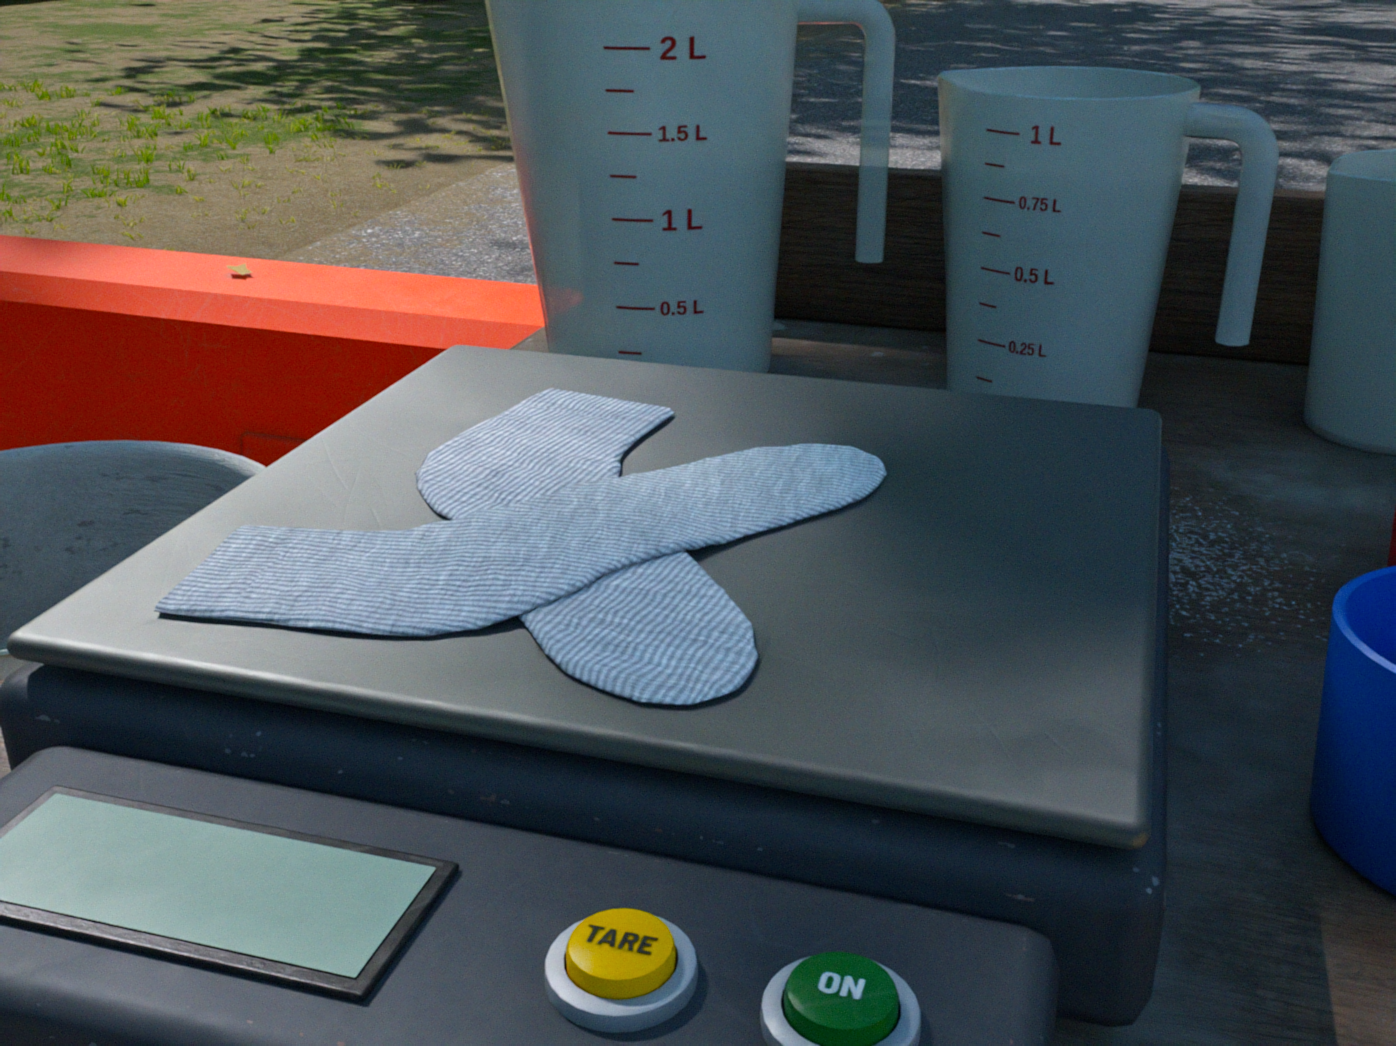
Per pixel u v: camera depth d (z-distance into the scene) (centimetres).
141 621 38.4
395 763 35.0
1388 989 34.6
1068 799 31.0
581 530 42.3
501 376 57.0
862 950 29.9
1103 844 30.6
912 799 31.5
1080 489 46.5
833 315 85.1
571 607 38.5
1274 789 42.0
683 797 33.3
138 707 37.1
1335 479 63.2
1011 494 46.1
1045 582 40.4
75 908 30.8
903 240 82.0
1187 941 36.0
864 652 36.8
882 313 84.1
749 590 40.0
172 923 30.4
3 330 127.6
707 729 33.5
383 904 30.9
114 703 37.3
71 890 31.4
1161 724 36.5
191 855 32.4
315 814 34.2
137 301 123.0
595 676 35.2
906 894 31.9
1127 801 30.9
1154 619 38.9
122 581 40.6
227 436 123.4
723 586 40.2
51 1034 28.8
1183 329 78.9
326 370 118.1
